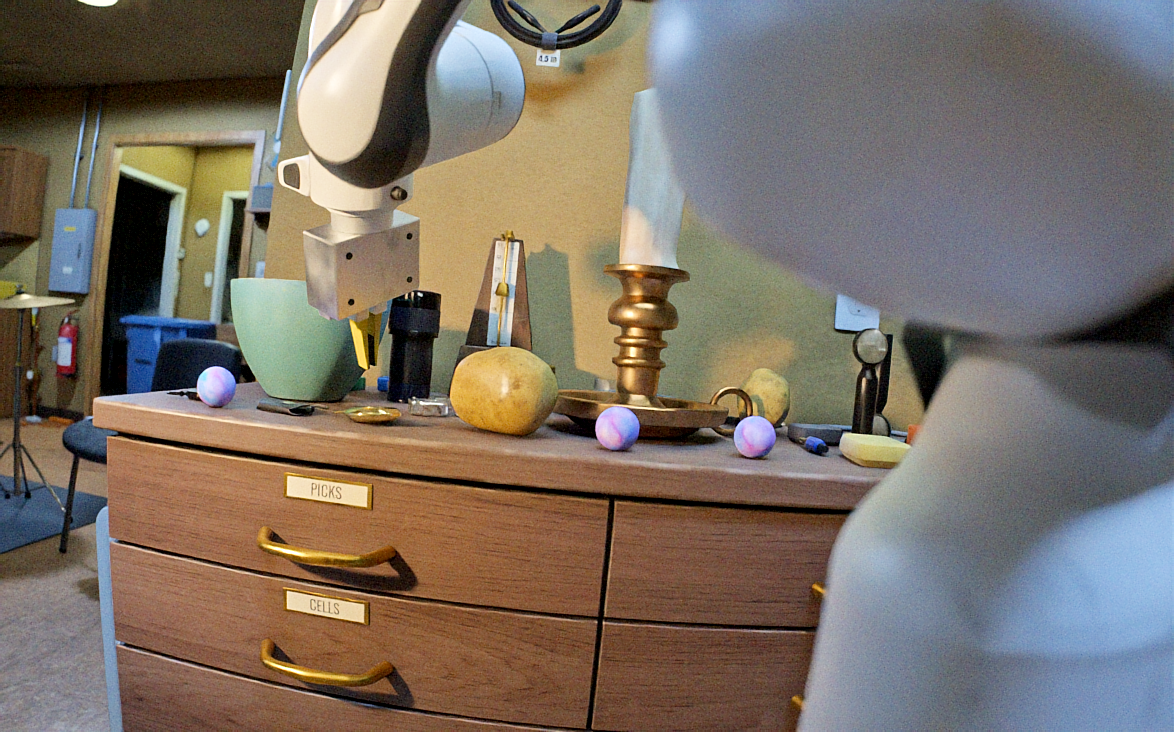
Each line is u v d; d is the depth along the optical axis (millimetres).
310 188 541
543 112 988
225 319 6629
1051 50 90
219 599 541
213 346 2398
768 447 575
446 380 1000
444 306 998
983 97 92
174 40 3697
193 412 532
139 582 543
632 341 683
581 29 984
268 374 680
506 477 525
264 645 528
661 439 673
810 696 188
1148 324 137
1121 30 93
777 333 988
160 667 545
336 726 542
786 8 101
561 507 533
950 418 208
